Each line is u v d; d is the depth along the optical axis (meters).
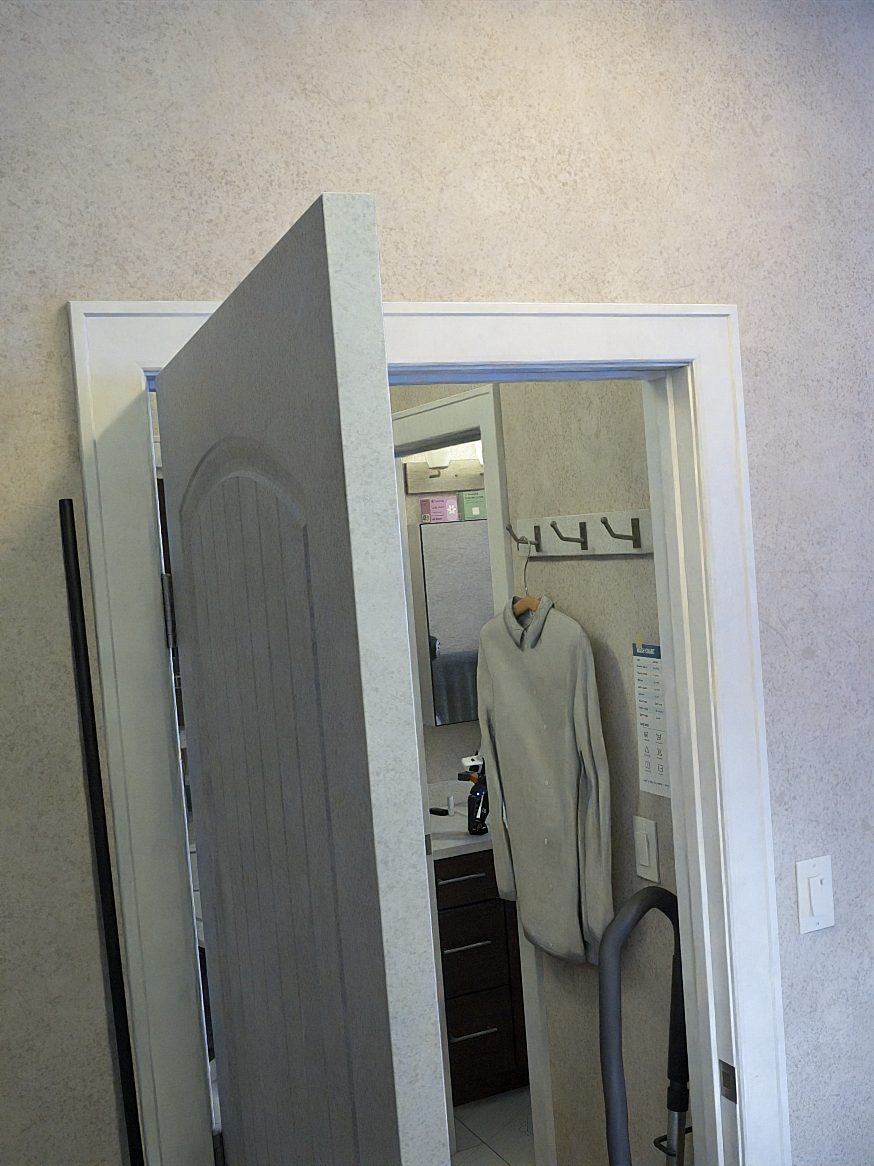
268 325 0.944
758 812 1.933
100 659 1.510
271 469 1.015
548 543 2.559
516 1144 3.671
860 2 2.029
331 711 0.867
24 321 1.486
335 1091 0.985
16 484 1.483
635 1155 2.489
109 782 1.527
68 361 1.507
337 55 1.649
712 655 1.902
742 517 1.913
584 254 1.810
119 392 1.520
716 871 1.932
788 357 1.969
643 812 2.356
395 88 1.684
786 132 1.965
